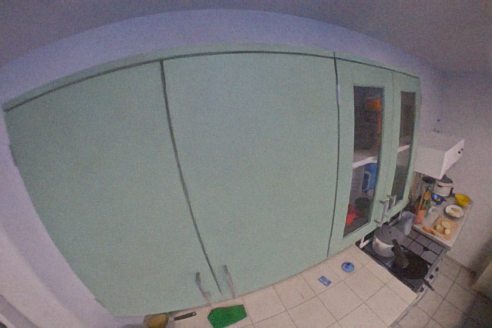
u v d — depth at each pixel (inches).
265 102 13.25
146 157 11.33
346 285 33.37
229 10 20.43
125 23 16.21
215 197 13.93
